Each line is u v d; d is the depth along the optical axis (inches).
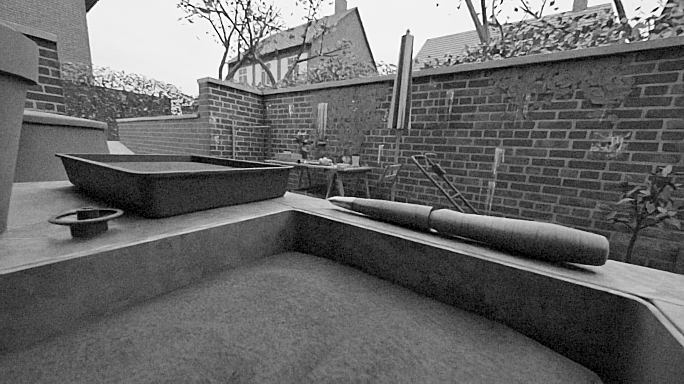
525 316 7.51
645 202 61.17
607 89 67.85
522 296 7.49
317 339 6.32
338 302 8.03
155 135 168.24
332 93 120.65
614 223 64.87
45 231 7.92
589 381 5.87
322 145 117.78
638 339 5.93
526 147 79.89
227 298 8.06
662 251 65.81
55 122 32.19
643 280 6.99
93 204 11.31
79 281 6.65
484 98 84.88
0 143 6.87
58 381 4.99
